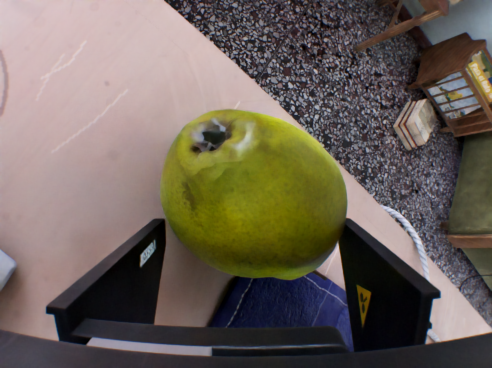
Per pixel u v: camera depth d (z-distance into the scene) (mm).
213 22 1059
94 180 138
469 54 1314
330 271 201
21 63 125
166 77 160
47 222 126
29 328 115
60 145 132
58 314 57
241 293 163
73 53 138
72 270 129
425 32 1661
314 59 1275
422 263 242
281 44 1197
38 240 123
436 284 264
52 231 126
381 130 1441
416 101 1521
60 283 125
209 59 174
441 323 266
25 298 117
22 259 118
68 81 136
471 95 1413
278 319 173
